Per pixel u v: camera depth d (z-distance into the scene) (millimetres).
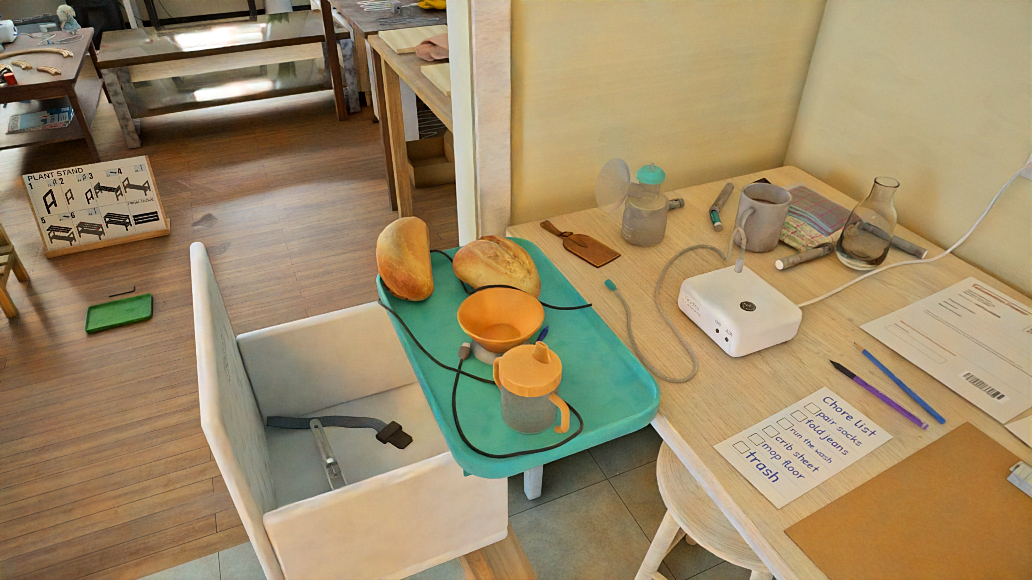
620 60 1113
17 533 1469
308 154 3173
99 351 1985
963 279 1036
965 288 1013
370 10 2494
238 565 1415
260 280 2300
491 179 1122
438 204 2764
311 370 984
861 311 965
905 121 1140
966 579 616
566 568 1418
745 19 1173
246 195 2823
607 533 1489
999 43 966
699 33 1149
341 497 696
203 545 1454
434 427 1012
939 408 804
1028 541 648
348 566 765
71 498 1549
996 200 1027
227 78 3617
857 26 1181
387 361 1037
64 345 2006
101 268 2356
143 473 1613
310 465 950
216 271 2344
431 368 847
